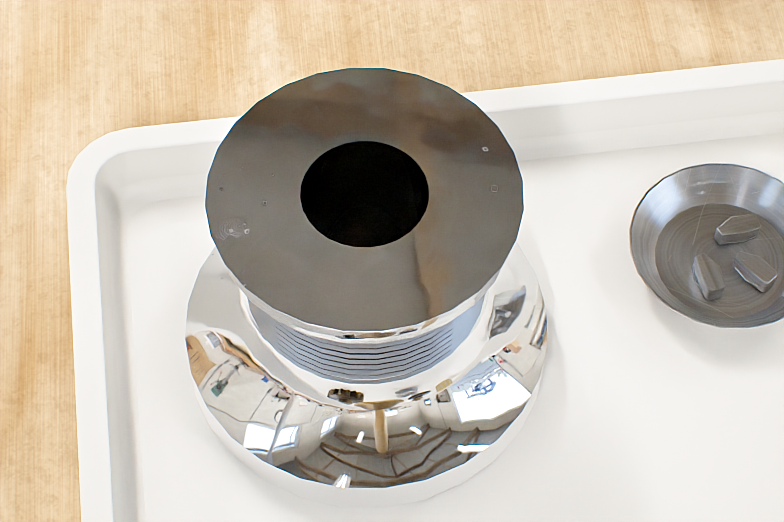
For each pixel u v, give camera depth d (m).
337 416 0.684
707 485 0.706
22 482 0.709
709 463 0.712
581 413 0.723
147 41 0.830
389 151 0.660
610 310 0.749
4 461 0.714
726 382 0.731
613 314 0.748
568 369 0.734
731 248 0.762
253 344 0.693
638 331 0.744
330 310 0.618
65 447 0.718
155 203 0.776
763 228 0.768
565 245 0.766
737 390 0.729
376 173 0.674
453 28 0.835
